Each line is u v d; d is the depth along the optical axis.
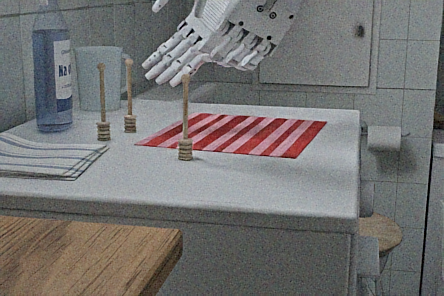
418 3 2.107
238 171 0.855
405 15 2.122
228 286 0.745
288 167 0.876
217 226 0.732
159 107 1.269
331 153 0.948
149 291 0.563
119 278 0.554
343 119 1.178
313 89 2.224
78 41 1.414
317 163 0.896
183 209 0.734
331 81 2.198
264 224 0.721
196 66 1.023
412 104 2.181
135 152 0.943
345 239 0.709
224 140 1.008
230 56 0.872
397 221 2.279
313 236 0.714
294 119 1.163
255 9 0.808
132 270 0.569
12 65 1.150
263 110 1.250
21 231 0.653
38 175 0.819
